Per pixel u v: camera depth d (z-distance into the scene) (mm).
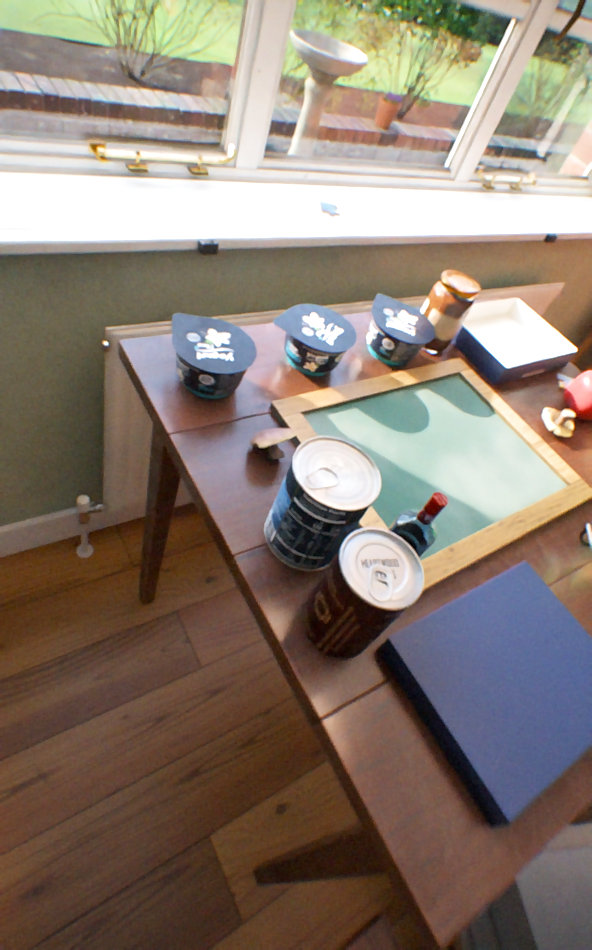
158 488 881
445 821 439
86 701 1075
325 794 1087
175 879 937
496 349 951
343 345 724
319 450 513
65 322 849
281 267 985
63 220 746
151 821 980
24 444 1004
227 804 1030
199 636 1222
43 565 1227
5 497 1089
